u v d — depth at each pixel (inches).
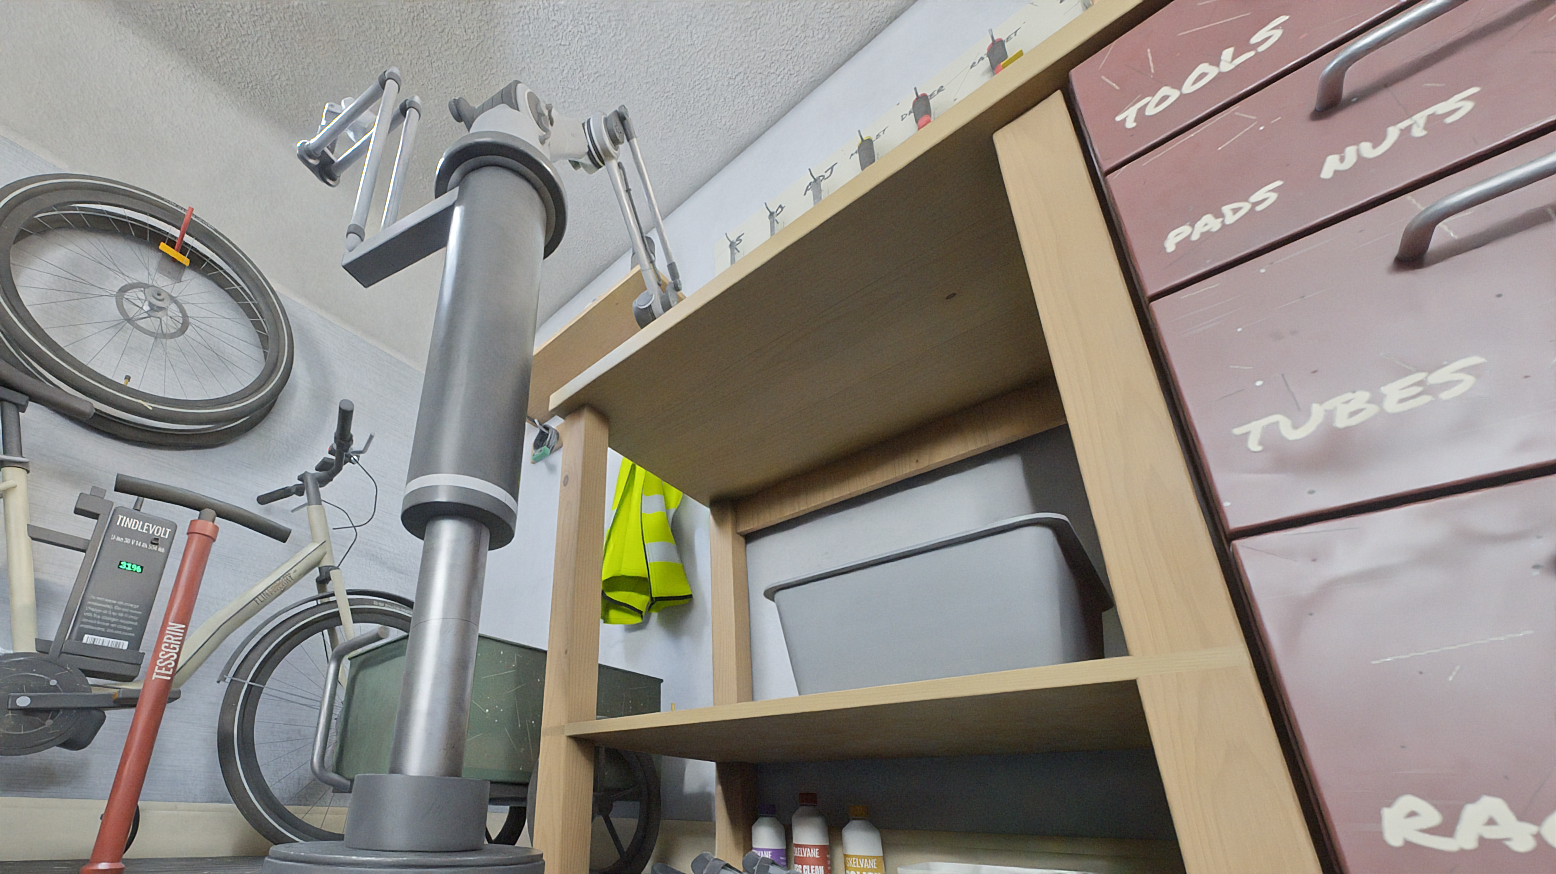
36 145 62.46
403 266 31.82
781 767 45.69
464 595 21.96
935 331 34.34
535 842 33.11
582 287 87.87
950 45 52.00
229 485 69.07
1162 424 17.83
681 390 39.81
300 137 69.36
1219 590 16.00
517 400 24.80
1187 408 16.95
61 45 59.07
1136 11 20.65
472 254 25.84
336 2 57.57
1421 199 14.72
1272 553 14.97
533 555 78.90
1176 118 19.06
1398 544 13.57
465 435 22.76
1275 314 16.11
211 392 69.82
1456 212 13.43
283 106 66.33
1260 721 14.85
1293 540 14.77
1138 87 20.12
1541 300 13.03
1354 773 13.17
